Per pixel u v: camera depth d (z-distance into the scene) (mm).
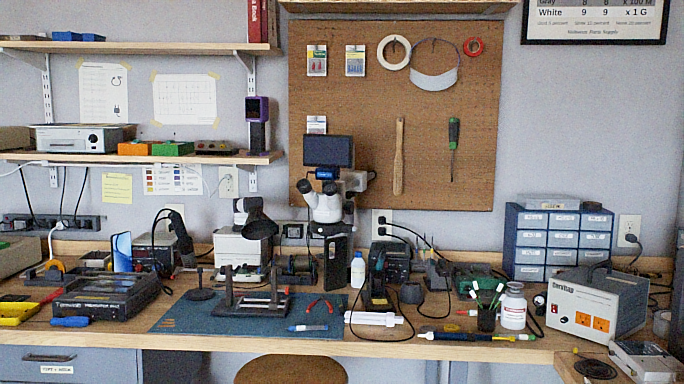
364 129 1932
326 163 1479
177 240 1806
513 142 1934
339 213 1492
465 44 1823
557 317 1443
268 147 1990
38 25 1970
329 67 1904
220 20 1928
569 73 1885
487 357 1355
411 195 1960
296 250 2023
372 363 2101
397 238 1917
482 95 1888
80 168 2046
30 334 1420
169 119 1995
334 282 1732
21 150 1851
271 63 1941
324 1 1674
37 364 1471
